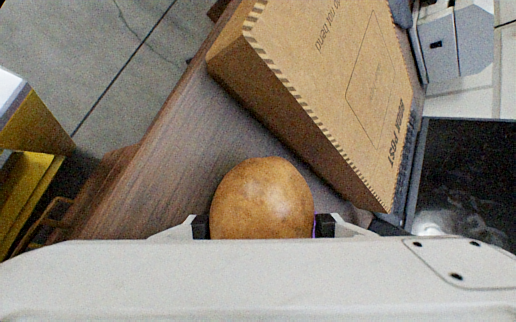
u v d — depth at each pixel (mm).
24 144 154
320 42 144
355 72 181
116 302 59
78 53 648
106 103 700
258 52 106
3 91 96
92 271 72
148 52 780
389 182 251
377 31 213
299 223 122
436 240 87
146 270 72
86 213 248
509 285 62
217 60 123
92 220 119
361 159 194
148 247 86
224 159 164
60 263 76
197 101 147
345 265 73
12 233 479
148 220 128
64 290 64
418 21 463
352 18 175
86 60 661
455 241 86
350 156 179
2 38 540
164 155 133
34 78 587
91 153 677
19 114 116
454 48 472
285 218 117
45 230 611
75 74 645
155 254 81
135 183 123
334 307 57
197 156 149
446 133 481
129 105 745
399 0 413
